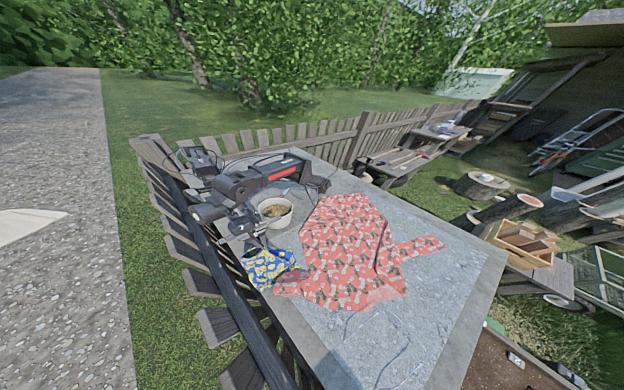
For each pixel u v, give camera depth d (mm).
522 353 791
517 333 1176
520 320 1241
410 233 692
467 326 446
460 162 3373
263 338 392
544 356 1058
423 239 669
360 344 402
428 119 2677
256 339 388
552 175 3202
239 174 366
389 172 1984
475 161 3519
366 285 511
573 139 4036
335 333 415
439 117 3156
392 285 510
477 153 3877
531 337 1163
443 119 3399
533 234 1140
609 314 1209
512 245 1122
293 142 1378
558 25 2725
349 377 358
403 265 575
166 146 818
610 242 1905
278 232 651
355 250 607
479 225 1416
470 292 518
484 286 536
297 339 402
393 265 564
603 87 4008
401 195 2407
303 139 1449
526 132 4825
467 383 724
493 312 1245
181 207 707
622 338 1110
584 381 980
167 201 639
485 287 534
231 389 240
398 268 551
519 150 4326
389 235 660
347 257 582
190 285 352
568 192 2345
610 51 2732
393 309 466
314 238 637
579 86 4214
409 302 483
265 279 496
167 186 812
